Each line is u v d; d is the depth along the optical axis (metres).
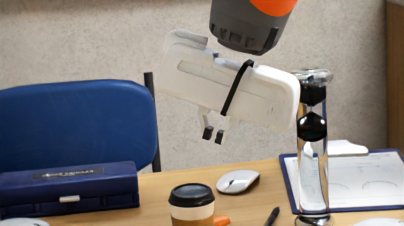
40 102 2.283
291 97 1.312
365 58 2.944
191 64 1.348
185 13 2.801
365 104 2.978
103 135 2.329
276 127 1.330
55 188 1.622
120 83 2.295
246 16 1.278
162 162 2.890
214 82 1.342
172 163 2.897
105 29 2.765
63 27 2.739
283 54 2.889
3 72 2.735
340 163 1.806
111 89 2.290
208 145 2.906
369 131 3.002
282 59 2.892
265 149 2.946
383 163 1.792
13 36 2.717
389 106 2.967
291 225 1.535
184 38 1.357
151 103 2.318
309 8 2.872
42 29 2.729
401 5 2.779
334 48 2.917
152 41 2.800
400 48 2.839
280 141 2.950
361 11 2.907
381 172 1.743
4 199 1.614
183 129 2.879
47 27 2.731
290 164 1.816
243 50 1.311
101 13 2.752
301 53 2.899
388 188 1.661
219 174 1.797
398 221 1.478
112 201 1.640
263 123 1.334
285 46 2.884
